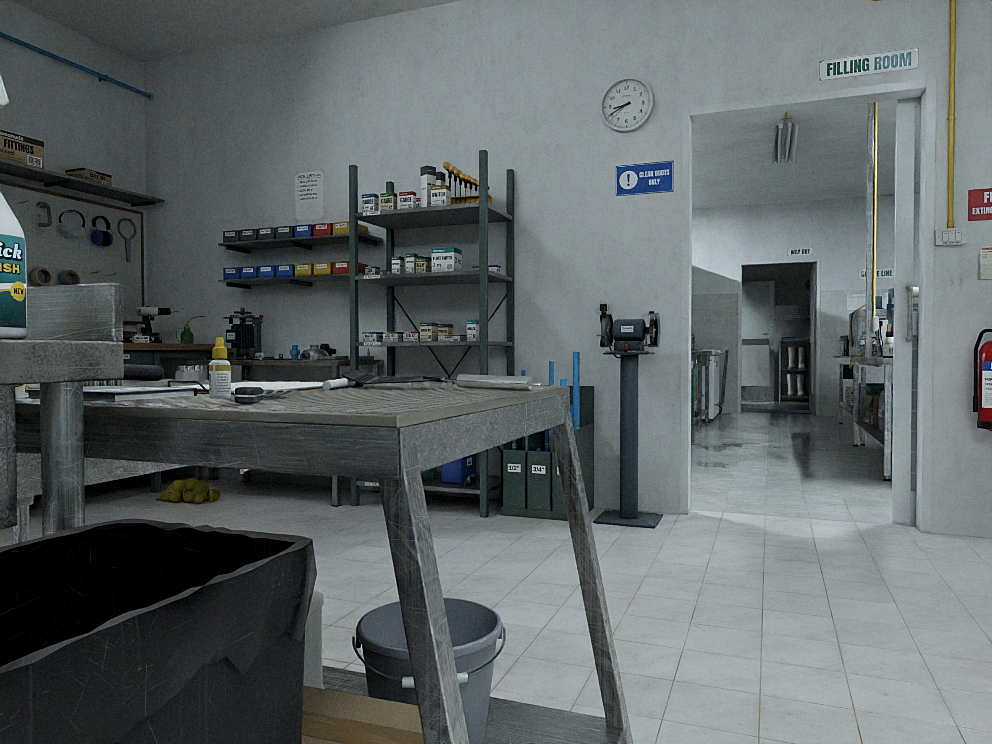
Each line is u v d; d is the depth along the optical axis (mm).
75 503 710
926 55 3251
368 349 4254
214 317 4766
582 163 3839
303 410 701
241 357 4207
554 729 1161
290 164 4520
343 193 4383
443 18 4116
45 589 630
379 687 1031
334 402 817
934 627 2164
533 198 3943
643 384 3746
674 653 1979
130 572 695
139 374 1437
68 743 404
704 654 1972
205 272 4785
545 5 3894
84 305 737
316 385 1173
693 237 10003
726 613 2282
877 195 9145
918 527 3353
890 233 9124
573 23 3840
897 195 3425
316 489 4375
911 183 3403
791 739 1538
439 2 4096
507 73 3982
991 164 3170
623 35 3745
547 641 2063
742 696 1731
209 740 516
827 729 1579
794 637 2089
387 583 2588
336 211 4404
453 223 4054
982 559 2873
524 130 3953
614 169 3777
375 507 3862
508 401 933
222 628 516
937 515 3275
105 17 4272
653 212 3709
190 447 746
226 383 893
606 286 3806
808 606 2344
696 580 2614
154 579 685
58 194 4321
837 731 1570
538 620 2225
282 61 4525
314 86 4442
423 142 4179
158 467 1248
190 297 4837
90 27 4403
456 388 1154
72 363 682
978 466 3213
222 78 4699
